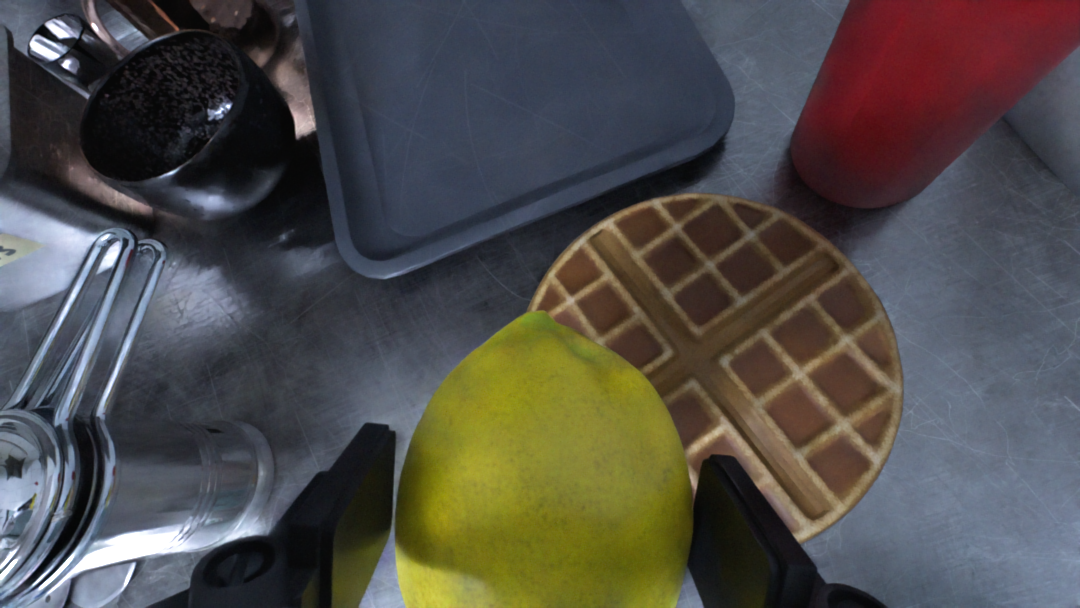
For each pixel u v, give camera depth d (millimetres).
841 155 242
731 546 101
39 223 315
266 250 354
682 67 313
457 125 346
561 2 360
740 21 326
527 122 334
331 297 330
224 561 75
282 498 295
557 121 329
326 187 359
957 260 255
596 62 337
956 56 171
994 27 158
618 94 326
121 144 336
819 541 231
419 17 387
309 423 306
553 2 362
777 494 207
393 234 330
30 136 312
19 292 363
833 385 217
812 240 236
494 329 298
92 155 311
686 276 243
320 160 368
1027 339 238
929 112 196
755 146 297
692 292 242
